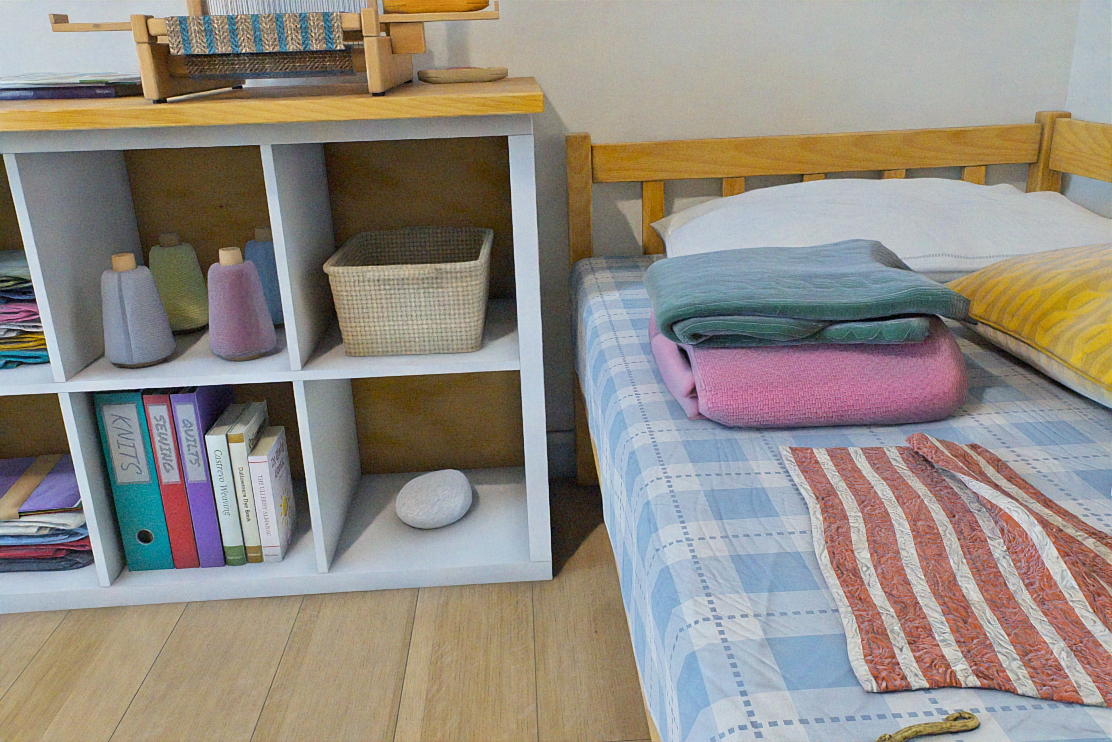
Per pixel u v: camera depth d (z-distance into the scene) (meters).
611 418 1.074
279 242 1.411
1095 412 0.982
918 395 0.952
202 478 1.572
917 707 0.571
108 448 1.551
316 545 1.577
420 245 1.750
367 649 1.451
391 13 1.445
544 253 1.848
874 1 1.727
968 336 1.235
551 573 1.612
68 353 1.478
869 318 1.033
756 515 0.802
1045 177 1.781
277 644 1.473
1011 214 1.370
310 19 1.224
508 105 1.253
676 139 1.789
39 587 1.590
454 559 1.622
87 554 1.657
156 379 1.470
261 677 1.398
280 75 1.299
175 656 1.455
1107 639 0.622
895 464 0.875
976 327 1.142
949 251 1.327
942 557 0.722
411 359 1.510
